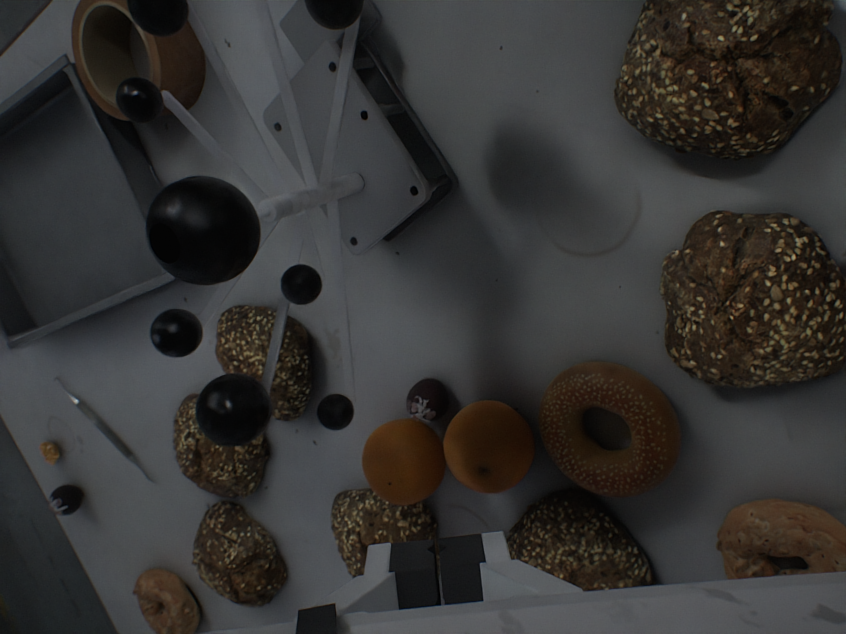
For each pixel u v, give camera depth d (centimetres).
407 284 65.3
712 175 50.5
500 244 59.7
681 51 45.4
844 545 51.7
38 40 78.0
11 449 262.6
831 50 44.3
